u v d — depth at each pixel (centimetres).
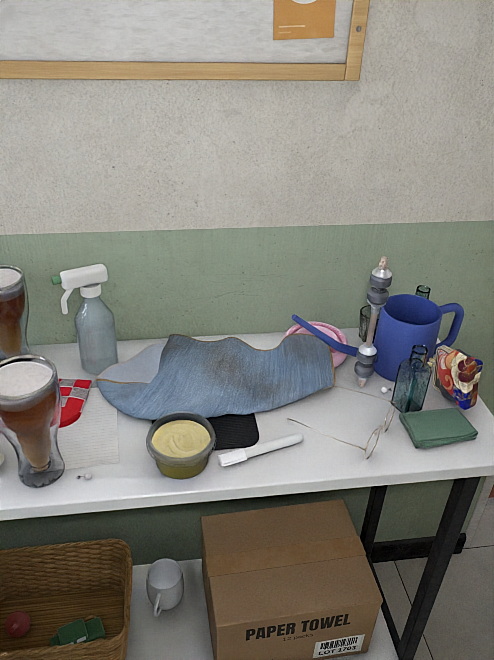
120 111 91.2
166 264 106.8
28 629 130.6
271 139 96.9
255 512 136.6
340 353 106.9
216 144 96.1
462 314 106.0
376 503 142.2
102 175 96.2
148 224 102.1
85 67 85.2
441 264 115.3
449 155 102.9
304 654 126.6
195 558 155.9
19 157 92.8
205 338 114.8
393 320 100.3
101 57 85.3
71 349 110.5
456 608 156.3
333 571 124.8
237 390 100.1
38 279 104.9
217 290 111.4
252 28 86.0
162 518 145.2
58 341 112.6
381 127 98.4
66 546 132.8
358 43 88.6
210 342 111.9
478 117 99.8
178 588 133.1
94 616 132.2
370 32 90.0
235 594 119.8
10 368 78.2
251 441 92.1
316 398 101.4
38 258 102.7
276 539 130.8
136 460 88.5
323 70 90.1
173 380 97.6
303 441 92.9
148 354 108.7
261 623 116.6
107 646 116.7
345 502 151.8
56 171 94.8
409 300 107.5
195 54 86.8
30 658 115.2
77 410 95.2
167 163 96.7
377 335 105.5
